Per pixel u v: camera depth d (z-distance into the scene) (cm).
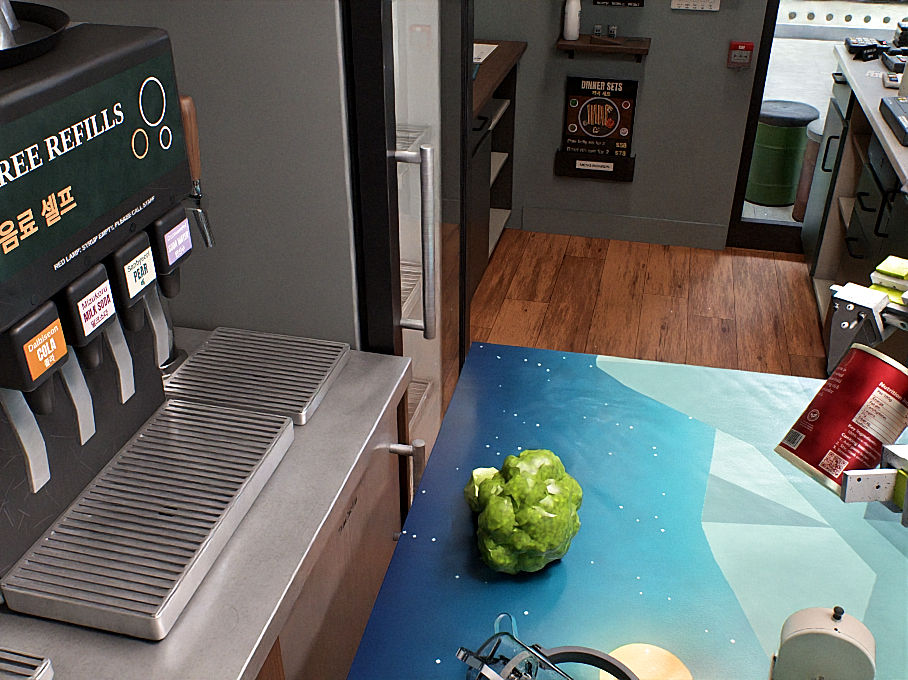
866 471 58.6
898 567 107.8
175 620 100.5
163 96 102.9
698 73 365.4
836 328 79.1
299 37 128.8
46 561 103.4
